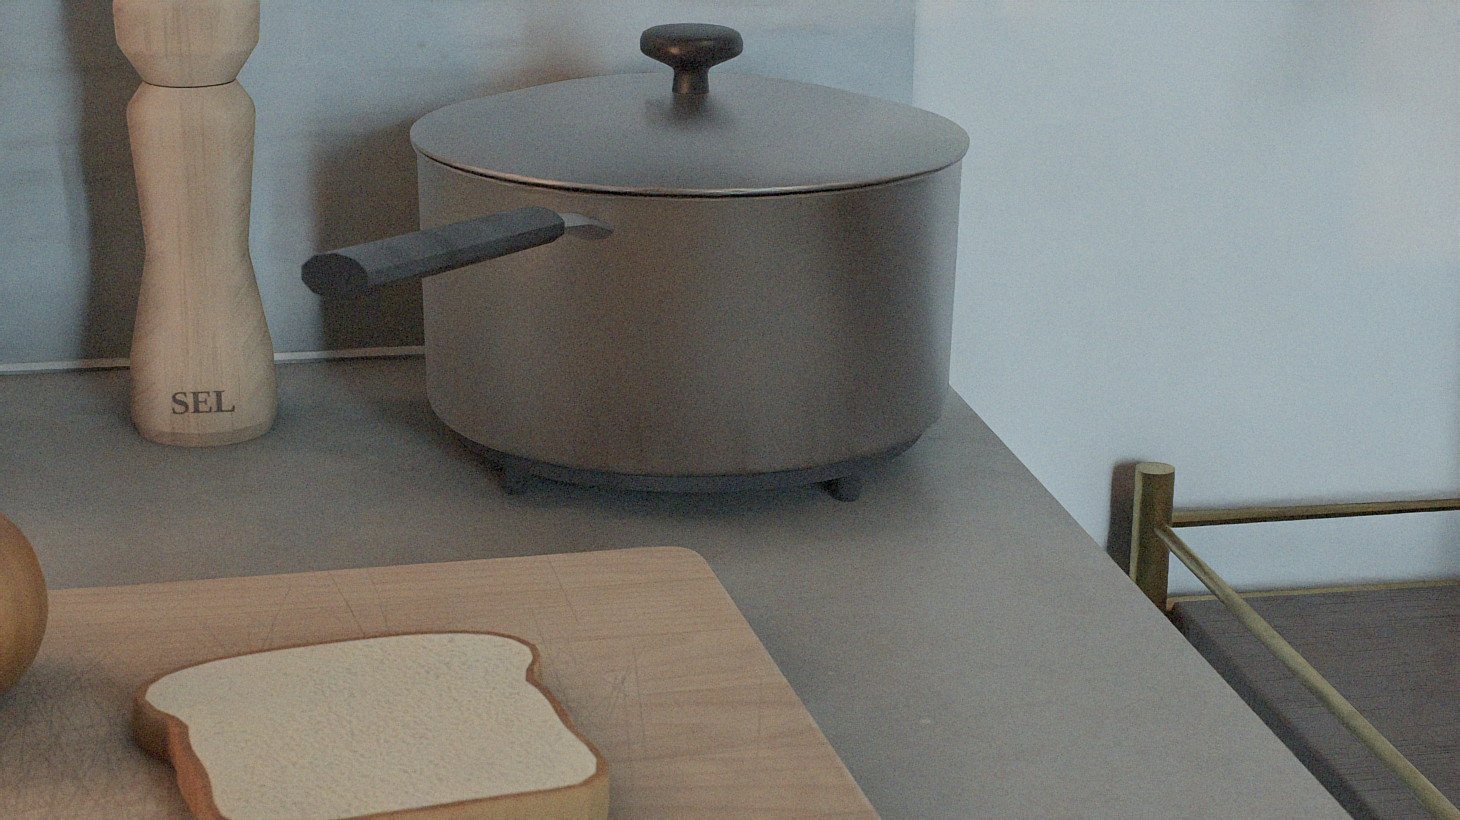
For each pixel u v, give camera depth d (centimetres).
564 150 93.3
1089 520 123.5
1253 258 121.2
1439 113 120.9
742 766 70.8
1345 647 116.8
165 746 70.4
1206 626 118.9
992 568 91.3
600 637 79.2
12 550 72.1
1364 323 123.2
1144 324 121.1
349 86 110.8
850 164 93.2
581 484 95.6
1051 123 117.5
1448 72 120.4
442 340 97.9
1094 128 118.0
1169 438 123.0
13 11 107.4
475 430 96.9
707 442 93.5
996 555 92.5
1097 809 73.7
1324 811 73.7
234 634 79.0
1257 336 122.4
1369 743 98.5
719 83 102.1
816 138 94.6
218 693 71.6
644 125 94.8
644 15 112.3
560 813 66.3
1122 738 78.2
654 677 76.4
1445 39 119.9
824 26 113.9
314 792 66.0
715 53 97.7
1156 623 86.7
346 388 110.1
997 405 121.0
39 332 111.4
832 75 114.5
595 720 73.5
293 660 73.8
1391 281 122.8
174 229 100.8
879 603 88.1
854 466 97.0
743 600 88.2
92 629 79.2
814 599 88.4
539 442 94.9
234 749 68.3
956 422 106.8
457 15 110.8
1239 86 118.7
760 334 92.5
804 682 81.8
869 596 88.7
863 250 93.4
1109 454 122.7
